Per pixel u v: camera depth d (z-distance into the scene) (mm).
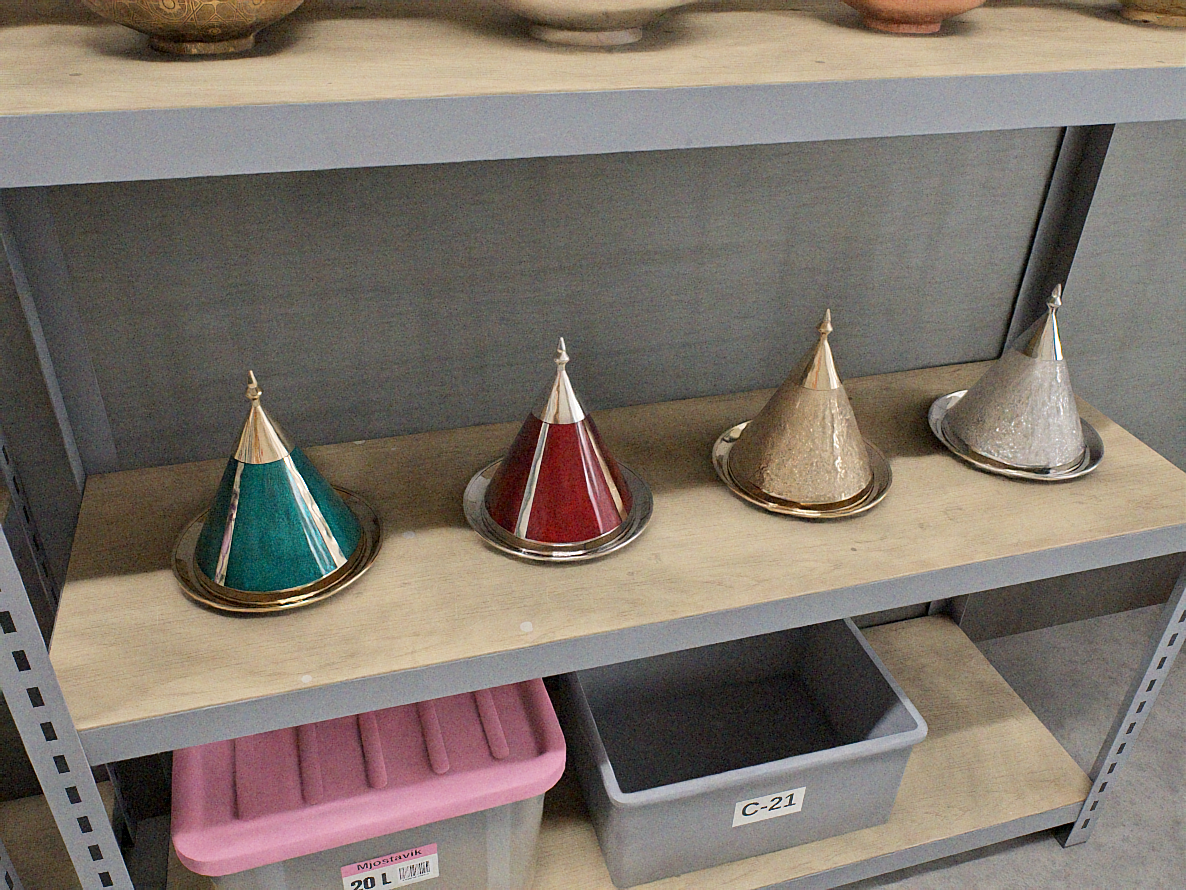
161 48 678
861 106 693
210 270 1003
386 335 1097
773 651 1468
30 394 1017
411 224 1038
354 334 1085
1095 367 1445
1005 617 1706
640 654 924
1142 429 1549
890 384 1298
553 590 940
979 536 1031
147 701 811
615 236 1113
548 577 955
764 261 1187
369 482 1078
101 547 972
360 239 1031
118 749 805
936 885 1329
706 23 830
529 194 1058
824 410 1034
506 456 1009
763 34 798
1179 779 1489
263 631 882
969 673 1521
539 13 708
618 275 1140
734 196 1130
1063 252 1285
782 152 1118
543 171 1049
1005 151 1203
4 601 701
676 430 1187
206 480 1071
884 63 721
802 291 1226
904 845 1264
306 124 593
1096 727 1569
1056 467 1120
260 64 657
